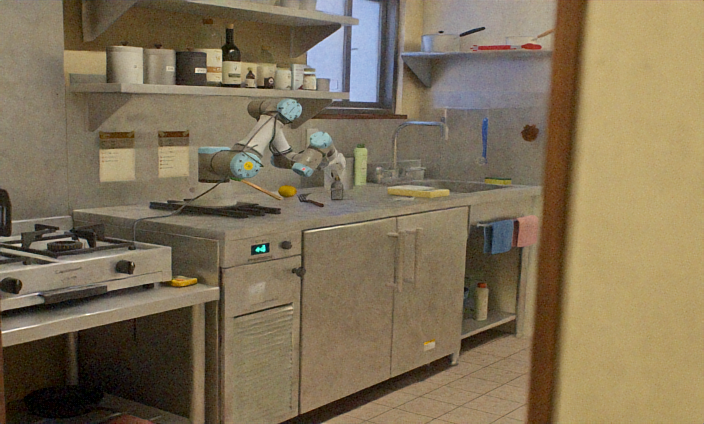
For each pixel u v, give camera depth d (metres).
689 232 0.632
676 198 0.634
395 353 2.887
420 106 3.926
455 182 3.763
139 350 2.444
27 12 2.362
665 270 0.646
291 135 3.273
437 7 3.815
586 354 0.690
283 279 2.395
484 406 2.852
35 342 2.521
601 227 0.670
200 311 2.209
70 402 2.407
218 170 2.481
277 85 2.926
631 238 0.657
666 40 0.624
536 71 3.586
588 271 0.681
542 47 3.557
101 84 2.412
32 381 2.531
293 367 2.481
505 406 2.856
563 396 0.707
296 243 2.418
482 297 3.584
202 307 2.211
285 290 2.408
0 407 1.426
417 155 3.969
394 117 3.755
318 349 2.555
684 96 0.622
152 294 2.113
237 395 2.321
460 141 3.830
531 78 3.602
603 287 0.675
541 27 3.549
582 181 0.674
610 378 0.681
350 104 3.658
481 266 3.851
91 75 2.540
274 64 3.152
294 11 2.822
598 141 0.663
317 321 2.533
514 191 3.433
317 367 2.562
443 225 3.020
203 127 2.920
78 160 2.551
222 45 2.941
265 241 2.316
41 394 2.414
